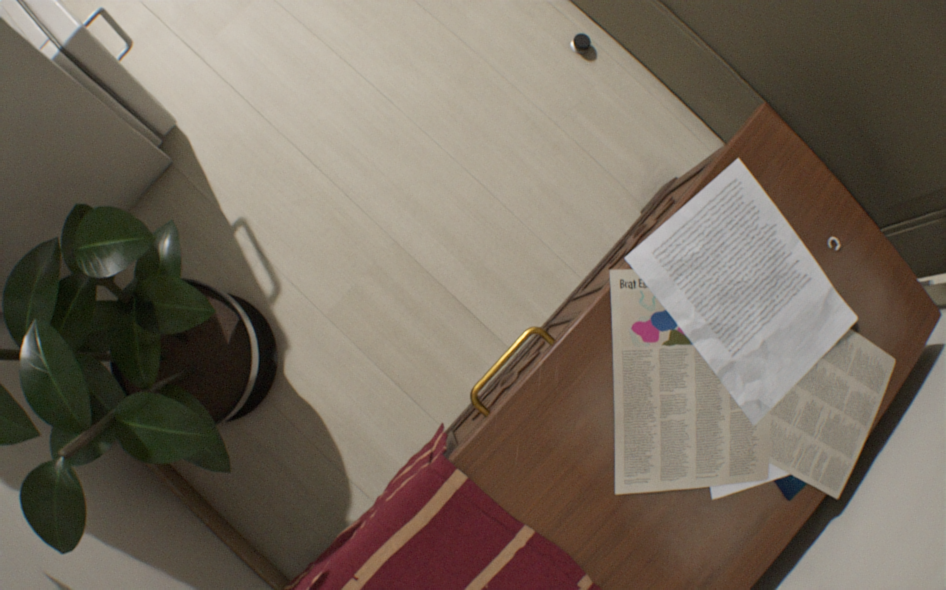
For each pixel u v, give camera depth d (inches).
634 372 36.65
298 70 57.25
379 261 56.44
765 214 37.46
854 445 36.81
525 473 36.23
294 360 55.73
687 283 36.99
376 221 56.64
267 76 57.13
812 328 37.04
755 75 47.12
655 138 57.85
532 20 58.18
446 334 56.25
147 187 55.70
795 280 37.19
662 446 36.42
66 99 37.93
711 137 58.05
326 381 55.71
